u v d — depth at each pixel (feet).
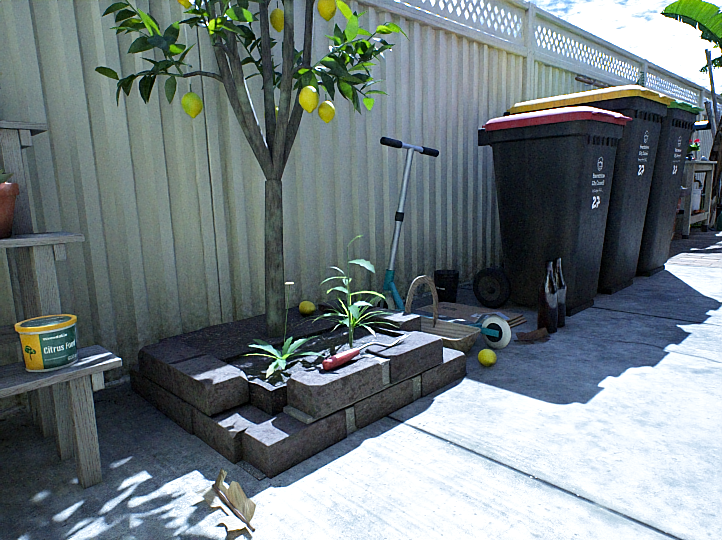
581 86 12.816
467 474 3.399
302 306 5.971
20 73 4.444
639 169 8.384
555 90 11.808
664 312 7.337
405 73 8.002
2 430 4.297
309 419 3.670
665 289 8.837
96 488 3.394
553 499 3.114
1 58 4.390
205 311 5.889
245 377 3.998
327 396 3.740
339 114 7.088
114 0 4.974
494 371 5.231
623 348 5.833
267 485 3.347
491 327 5.919
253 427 3.643
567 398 4.538
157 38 4.179
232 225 6.092
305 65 4.648
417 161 8.428
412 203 8.529
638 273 10.394
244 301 6.257
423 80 8.438
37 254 3.510
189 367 4.155
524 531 2.839
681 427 3.969
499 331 5.840
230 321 6.075
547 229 7.095
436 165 8.915
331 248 7.219
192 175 5.619
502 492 3.194
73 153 4.807
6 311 4.550
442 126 8.830
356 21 4.669
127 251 5.206
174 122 5.489
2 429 4.316
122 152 5.074
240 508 3.067
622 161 7.910
